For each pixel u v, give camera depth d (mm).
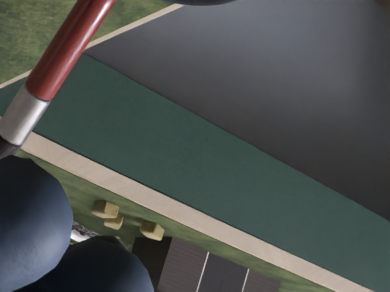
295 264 836
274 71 1461
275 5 1477
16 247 75
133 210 768
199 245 842
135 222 828
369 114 1602
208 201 777
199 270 856
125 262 91
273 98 1453
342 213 883
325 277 860
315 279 851
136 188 731
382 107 1628
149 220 792
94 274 88
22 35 409
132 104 737
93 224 928
